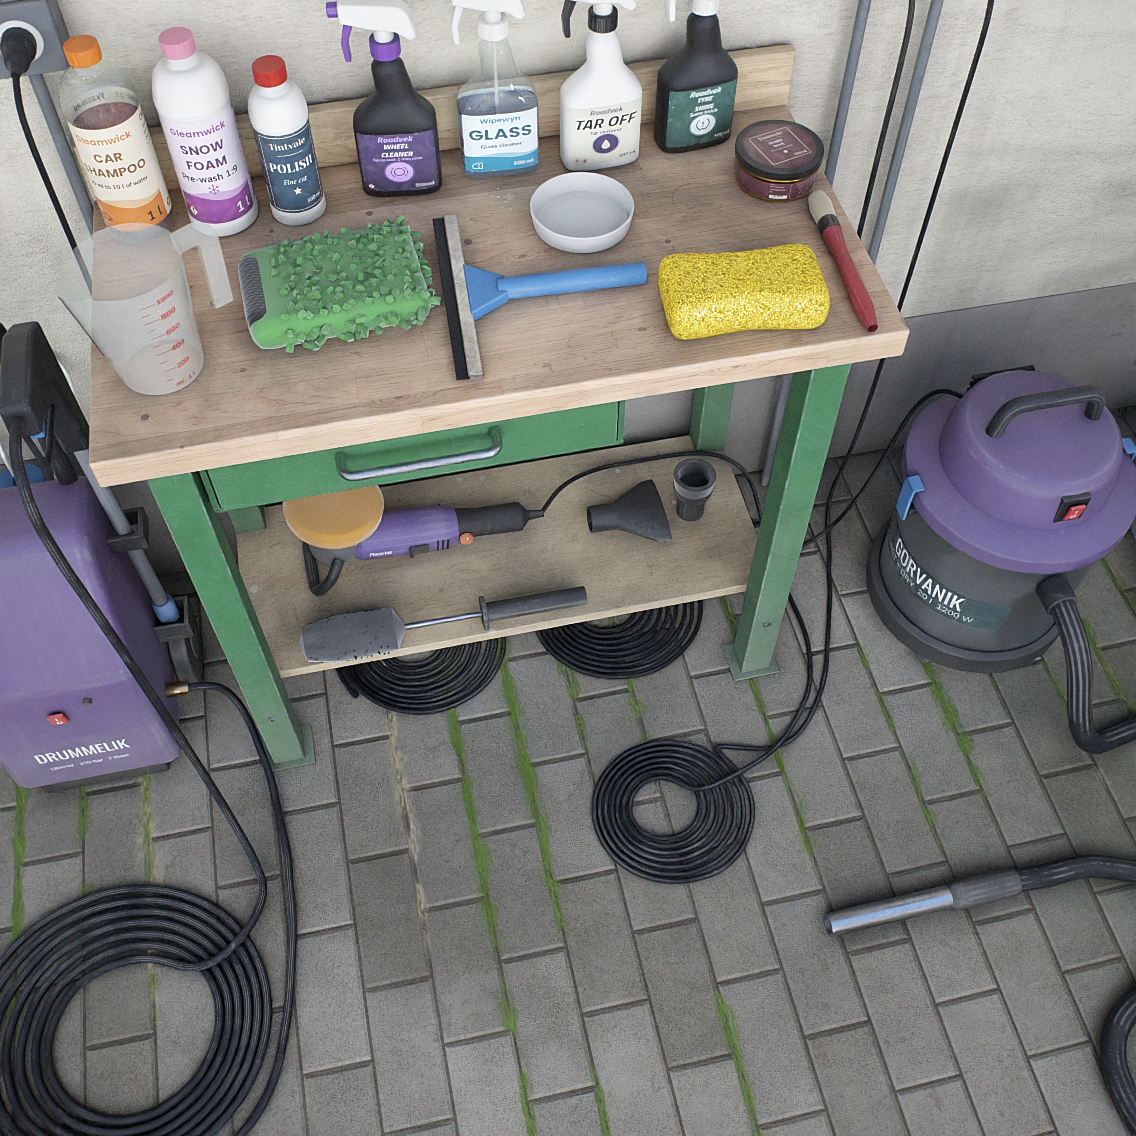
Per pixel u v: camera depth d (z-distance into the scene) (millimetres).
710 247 1430
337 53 1426
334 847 1863
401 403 1288
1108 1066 1647
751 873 1840
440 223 1423
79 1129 1618
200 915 1790
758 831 1879
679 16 1484
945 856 1854
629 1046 1694
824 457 1588
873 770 1937
